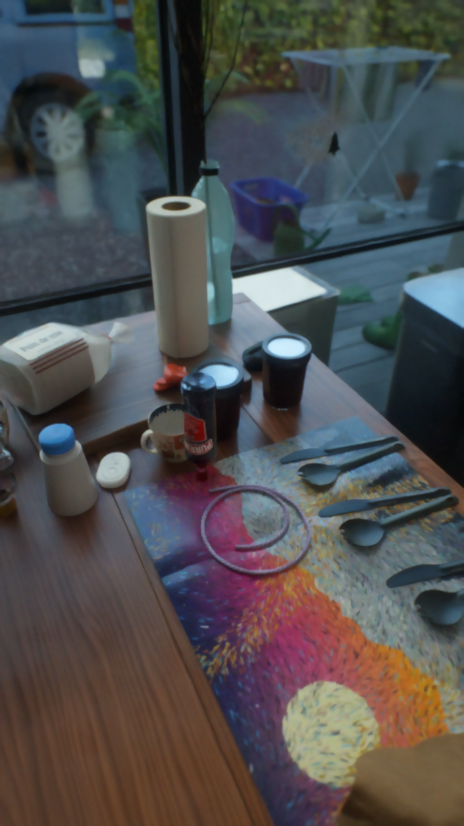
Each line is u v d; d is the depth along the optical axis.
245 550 0.609
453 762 0.404
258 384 0.861
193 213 0.737
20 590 0.570
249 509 0.652
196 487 0.685
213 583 0.575
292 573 0.584
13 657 0.513
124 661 0.511
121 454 0.717
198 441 0.631
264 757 0.447
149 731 0.463
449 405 1.352
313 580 0.577
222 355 0.882
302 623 0.540
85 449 0.720
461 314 1.238
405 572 0.585
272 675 0.500
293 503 0.656
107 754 0.449
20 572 0.587
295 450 0.739
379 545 0.615
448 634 0.531
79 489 0.632
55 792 0.428
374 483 0.689
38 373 0.715
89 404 0.779
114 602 0.559
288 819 0.414
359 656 0.513
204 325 0.860
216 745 0.455
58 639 0.528
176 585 0.573
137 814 0.417
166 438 0.675
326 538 0.621
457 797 0.379
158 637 0.529
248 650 0.518
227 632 0.533
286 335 0.790
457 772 0.396
